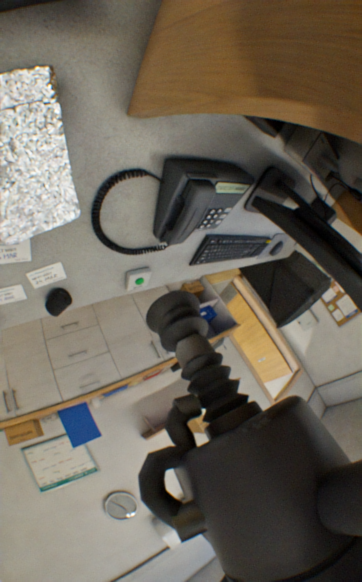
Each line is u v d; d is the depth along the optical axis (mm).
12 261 251
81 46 70
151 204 345
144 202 332
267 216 291
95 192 258
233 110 87
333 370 2147
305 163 326
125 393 1608
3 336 1040
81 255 354
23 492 661
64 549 470
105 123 168
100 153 204
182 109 116
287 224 264
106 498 911
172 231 356
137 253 428
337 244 256
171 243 387
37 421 993
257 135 283
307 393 2317
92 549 549
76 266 370
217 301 2225
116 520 798
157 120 196
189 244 534
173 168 255
